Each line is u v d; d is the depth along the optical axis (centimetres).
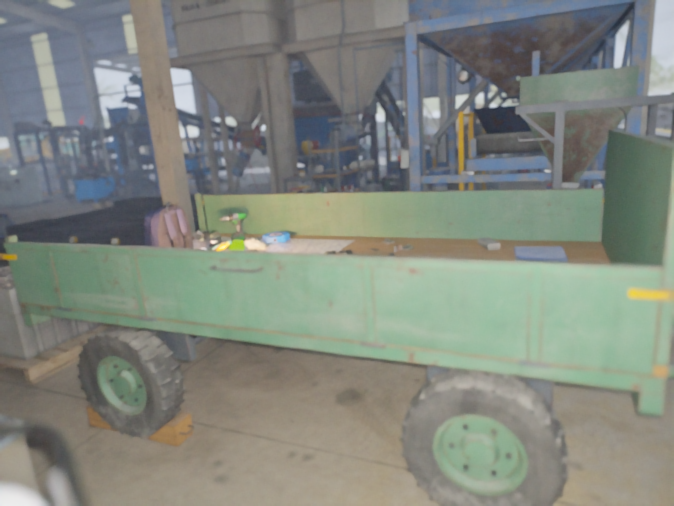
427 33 507.6
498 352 170.6
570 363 161.7
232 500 227.0
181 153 615.5
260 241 376.3
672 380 299.1
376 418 282.5
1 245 747.2
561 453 181.3
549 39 500.0
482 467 197.7
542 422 180.8
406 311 180.5
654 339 149.7
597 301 153.3
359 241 353.1
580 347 159.1
